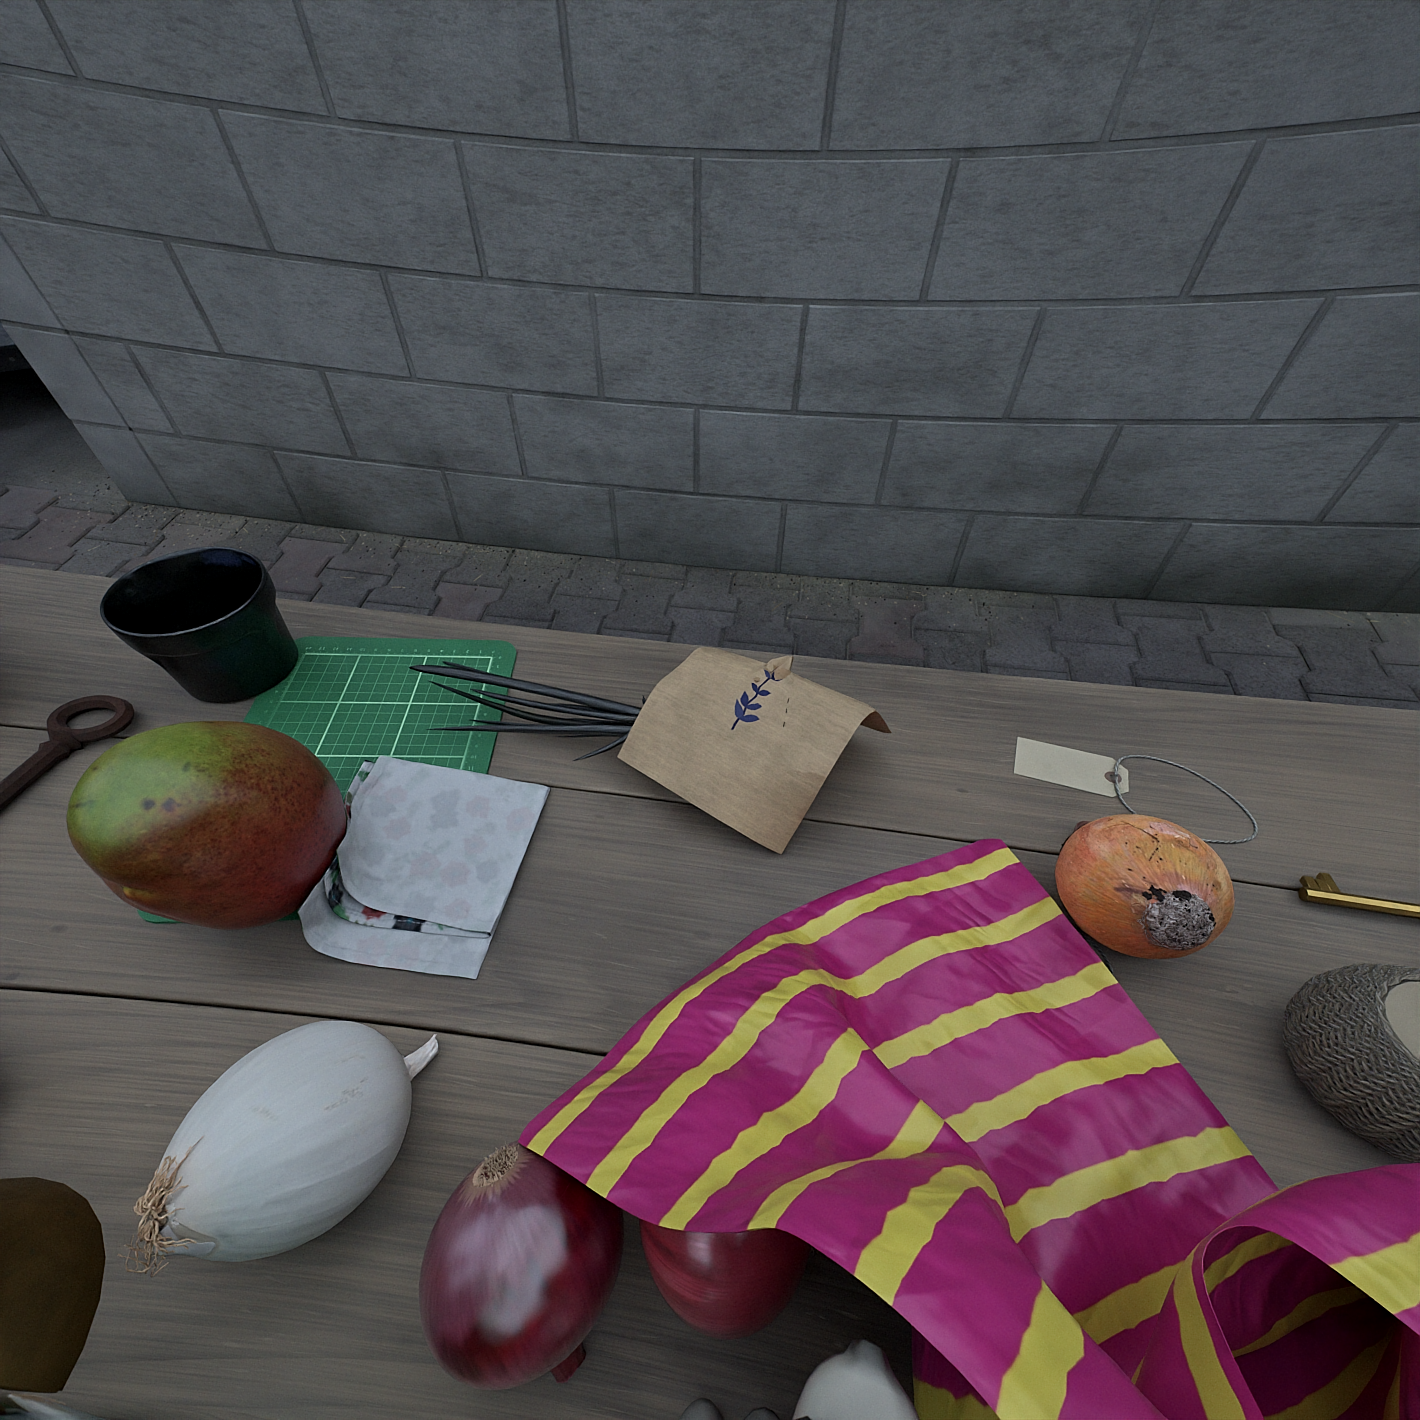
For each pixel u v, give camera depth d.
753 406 1.637
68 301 1.758
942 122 1.290
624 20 1.268
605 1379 0.346
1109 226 1.354
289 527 2.066
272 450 1.928
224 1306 0.367
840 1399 0.218
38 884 0.501
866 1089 0.352
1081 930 0.469
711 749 0.503
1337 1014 0.391
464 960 0.457
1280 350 1.454
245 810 0.403
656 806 0.528
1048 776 0.541
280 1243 0.336
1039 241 1.377
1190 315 1.429
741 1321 0.312
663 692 0.524
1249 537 1.701
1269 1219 0.286
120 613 0.564
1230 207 1.327
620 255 1.481
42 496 2.130
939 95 1.270
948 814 0.522
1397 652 1.716
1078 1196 0.366
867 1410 0.215
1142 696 0.589
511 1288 0.304
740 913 0.475
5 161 1.592
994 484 1.683
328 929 0.464
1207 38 1.206
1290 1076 0.422
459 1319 0.305
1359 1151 0.403
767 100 1.300
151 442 1.975
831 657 1.737
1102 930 0.433
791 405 1.623
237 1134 0.328
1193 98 1.246
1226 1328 0.329
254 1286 0.370
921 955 0.443
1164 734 0.565
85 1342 0.364
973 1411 0.237
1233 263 1.374
